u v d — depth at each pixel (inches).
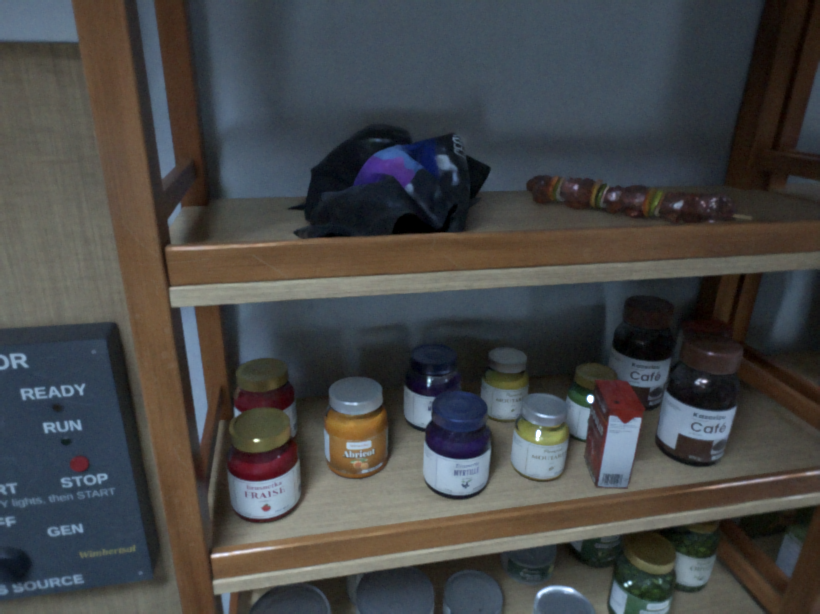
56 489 29.21
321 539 21.37
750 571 33.30
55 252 27.08
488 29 27.80
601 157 31.42
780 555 34.51
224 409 30.27
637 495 23.80
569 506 23.19
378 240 17.37
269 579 21.38
